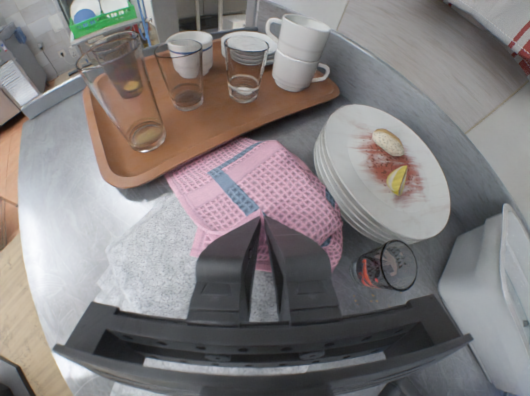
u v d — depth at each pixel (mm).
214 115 246
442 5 127
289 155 185
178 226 156
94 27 760
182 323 57
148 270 130
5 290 140
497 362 122
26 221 142
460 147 207
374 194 185
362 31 234
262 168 181
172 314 120
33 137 185
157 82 263
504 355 112
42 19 829
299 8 282
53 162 178
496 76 128
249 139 229
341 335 52
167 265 134
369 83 273
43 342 135
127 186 166
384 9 186
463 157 210
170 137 219
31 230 140
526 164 140
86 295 134
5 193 815
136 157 200
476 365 156
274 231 104
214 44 323
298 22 230
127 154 199
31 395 93
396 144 207
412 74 220
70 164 182
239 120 249
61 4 611
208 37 247
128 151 201
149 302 118
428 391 140
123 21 862
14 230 753
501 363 117
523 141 134
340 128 214
